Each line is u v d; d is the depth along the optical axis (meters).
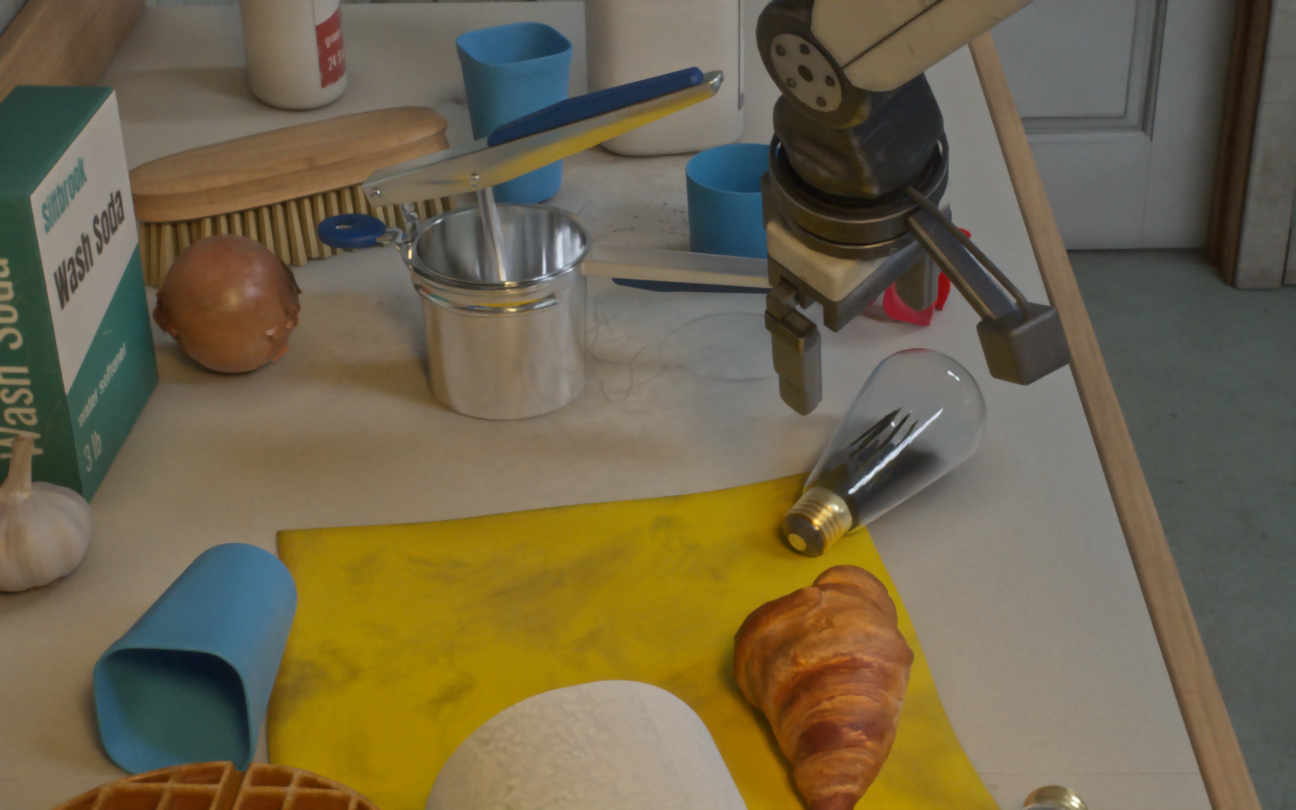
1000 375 0.809
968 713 0.906
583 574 0.998
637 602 0.978
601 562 1.006
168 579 1.004
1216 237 3.213
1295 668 2.388
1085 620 0.961
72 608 0.986
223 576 0.910
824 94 0.769
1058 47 3.111
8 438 1.035
